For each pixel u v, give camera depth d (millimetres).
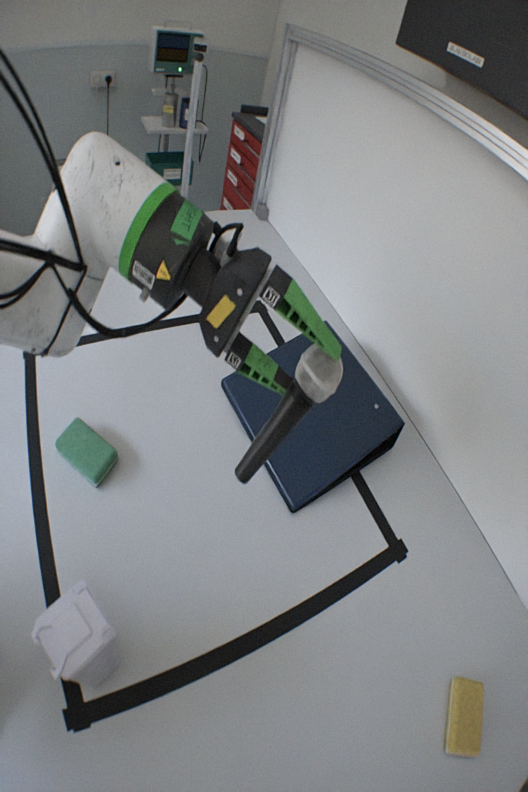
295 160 1165
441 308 792
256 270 374
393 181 839
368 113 856
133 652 487
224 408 807
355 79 864
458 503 806
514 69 741
